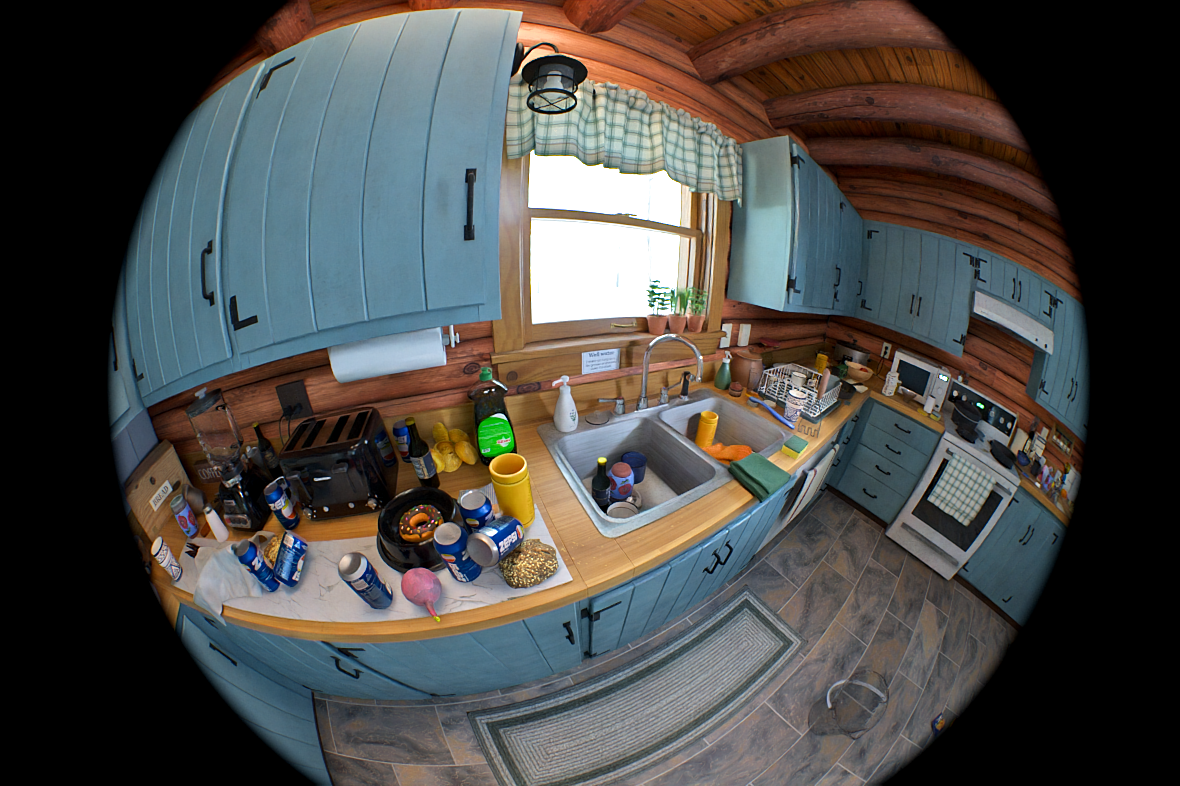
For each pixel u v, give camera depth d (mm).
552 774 297
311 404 596
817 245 951
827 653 620
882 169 1040
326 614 232
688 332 1163
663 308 1050
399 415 753
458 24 191
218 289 169
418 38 176
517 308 812
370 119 236
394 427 656
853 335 1780
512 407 917
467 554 384
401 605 320
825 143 1049
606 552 501
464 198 393
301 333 321
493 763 300
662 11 432
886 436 1209
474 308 496
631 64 622
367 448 480
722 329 1294
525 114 537
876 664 406
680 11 413
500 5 311
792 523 1482
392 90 225
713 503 618
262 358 290
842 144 947
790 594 1016
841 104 557
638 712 587
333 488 428
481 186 397
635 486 937
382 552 405
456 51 234
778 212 870
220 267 160
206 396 209
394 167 308
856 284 1373
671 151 753
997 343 532
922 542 813
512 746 400
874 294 1339
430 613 299
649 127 699
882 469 1226
